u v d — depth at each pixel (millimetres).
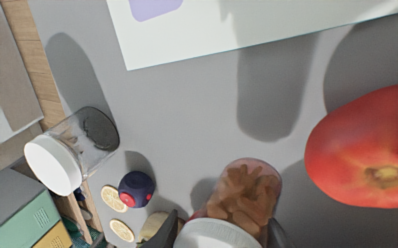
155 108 234
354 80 141
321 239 215
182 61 191
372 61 133
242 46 157
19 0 1238
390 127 106
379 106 111
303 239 226
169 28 176
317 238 217
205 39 167
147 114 245
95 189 405
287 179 200
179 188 284
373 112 112
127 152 299
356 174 119
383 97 113
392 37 124
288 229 229
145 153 281
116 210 399
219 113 200
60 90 302
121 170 329
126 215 397
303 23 134
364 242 195
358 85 142
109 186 368
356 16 123
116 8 190
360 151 114
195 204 284
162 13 173
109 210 422
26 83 1574
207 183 254
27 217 1463
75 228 2057
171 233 129
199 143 229
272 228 120
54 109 1645
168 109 226
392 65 130
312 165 134
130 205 295
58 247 1768
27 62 1506
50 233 1662
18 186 1563
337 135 121
